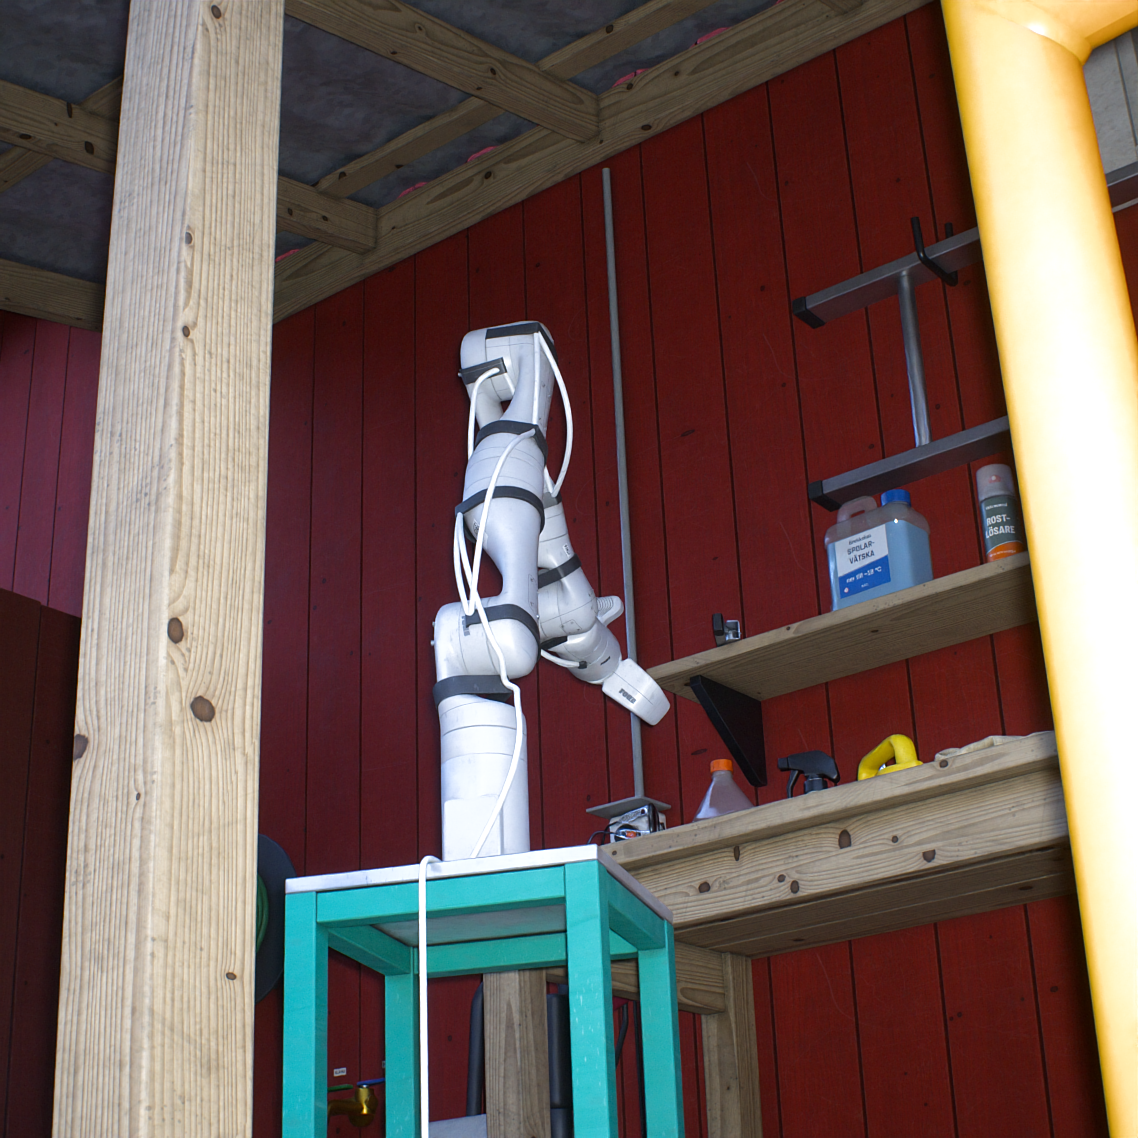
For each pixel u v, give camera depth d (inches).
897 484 119.40
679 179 142.24
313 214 153.84
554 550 94.92
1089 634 39.89
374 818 142.25
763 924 109.05
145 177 57.13
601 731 131.18
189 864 48.36
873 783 88.12
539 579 95.42
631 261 142.81
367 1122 133.29
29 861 144.99
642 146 145.76
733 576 128.06
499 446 88.67
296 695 151.69
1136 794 38.22
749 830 91.63
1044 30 45.98
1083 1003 103.96
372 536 151.65
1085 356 42.27
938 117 128.68
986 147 45.50
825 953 115.09
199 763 49.61
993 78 45.88
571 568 95.11
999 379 119.51
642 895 78.57
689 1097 117.98
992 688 113.41
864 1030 111.88
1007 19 46.27
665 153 143.98
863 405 125.53
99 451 54.26
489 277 152.16
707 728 125.66
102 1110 45.91
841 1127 110.87
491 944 83.76
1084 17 45.72
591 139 146.76
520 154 151.43
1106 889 37.99
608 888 73.90
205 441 53.15
